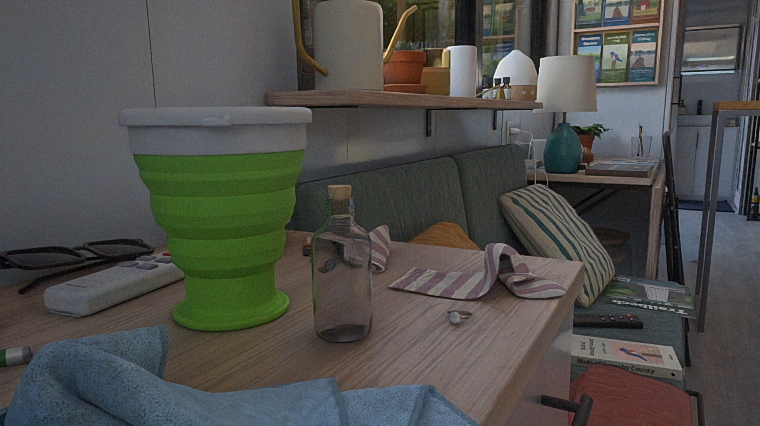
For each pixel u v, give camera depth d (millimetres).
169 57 626
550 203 1545
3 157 480
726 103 2189
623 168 1737
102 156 562
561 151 1762
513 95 1604
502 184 1514
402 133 1168
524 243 1440
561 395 523
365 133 1030
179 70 640
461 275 489
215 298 380
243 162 345
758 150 4892
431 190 1101
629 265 2499
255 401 257
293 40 821
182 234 364
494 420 280
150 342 258
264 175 357
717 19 5833
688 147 5792
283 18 797
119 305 431
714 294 2861
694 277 3159
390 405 261
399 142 1159
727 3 5744
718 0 5754
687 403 912
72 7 523
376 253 532
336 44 770
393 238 933
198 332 375
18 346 356
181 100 646
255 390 281
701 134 5716
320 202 770
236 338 364
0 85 473
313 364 325
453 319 383
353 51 771
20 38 485
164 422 198
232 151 339
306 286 474
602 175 1711
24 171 496
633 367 1040
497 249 460
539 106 1667
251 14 738
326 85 788
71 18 523
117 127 575
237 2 714
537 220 1432
